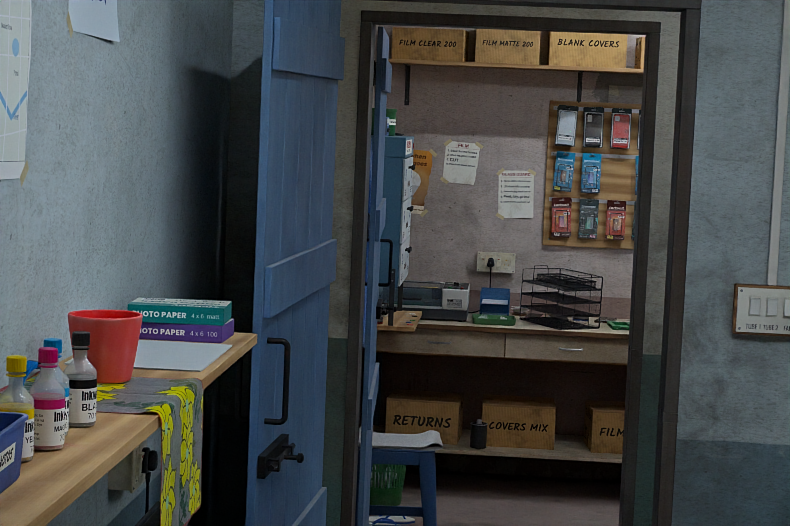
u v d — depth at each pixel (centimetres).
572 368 835.6
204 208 381.4
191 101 360.0
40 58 244.8
